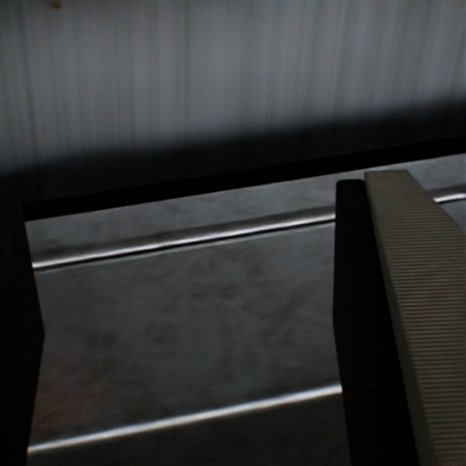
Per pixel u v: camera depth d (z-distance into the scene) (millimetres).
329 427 281
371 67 318
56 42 286
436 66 324
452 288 68
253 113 319
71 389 268
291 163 336
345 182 81
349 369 77
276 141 329
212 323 283
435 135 344
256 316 285
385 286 72
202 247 301
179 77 303
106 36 288
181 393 268
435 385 60
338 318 84
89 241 301
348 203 79
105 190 325
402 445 62
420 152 347
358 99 325
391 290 70
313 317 286
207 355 276
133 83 301
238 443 276
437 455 56
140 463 271
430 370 61
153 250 303
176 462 275
